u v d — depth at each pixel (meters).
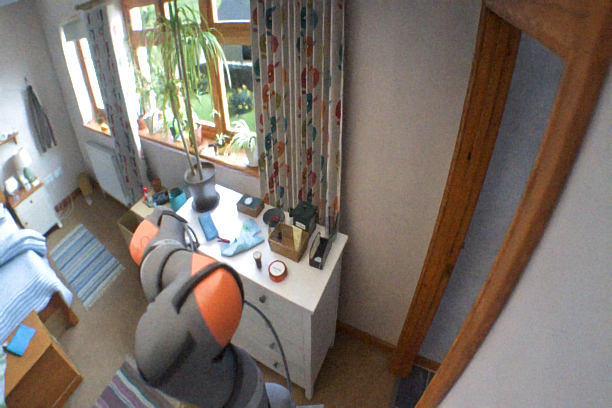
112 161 2.802
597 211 0.153
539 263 0.236
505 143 1.040
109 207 3.376
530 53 0.837
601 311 0.128
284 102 1.382
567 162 0.199
